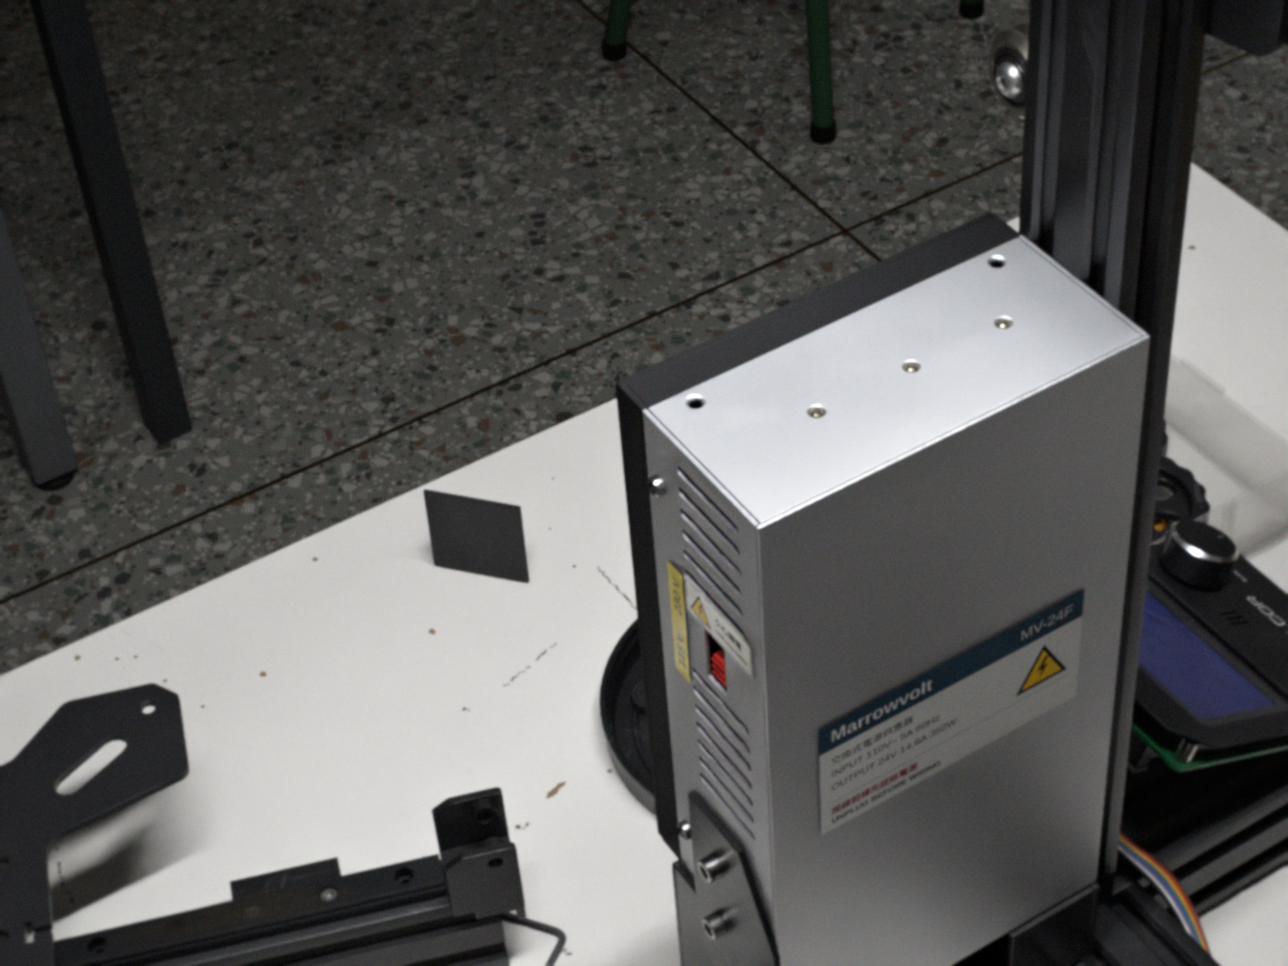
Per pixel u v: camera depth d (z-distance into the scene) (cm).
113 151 198.9
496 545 95.8
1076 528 63.3
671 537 61.2
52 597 206.0
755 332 61.2
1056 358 59.8
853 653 61.1
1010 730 67.1
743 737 62.6
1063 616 65.2
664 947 83.7
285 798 89.6
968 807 68.3
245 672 94.2
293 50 264.2
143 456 218.2
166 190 247.1
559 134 249.8
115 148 198.9
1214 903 83.6
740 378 60.0
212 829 88.7
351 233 240.0
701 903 70.5
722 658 62.2
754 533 56.5
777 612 58.4
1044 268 62.3
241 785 90.1
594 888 85.7
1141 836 80.5
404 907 80.7
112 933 79.6
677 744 67.3
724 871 67.6
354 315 230.7
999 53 61.7
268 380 224.7
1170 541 85.5
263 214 243.1
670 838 71.3
